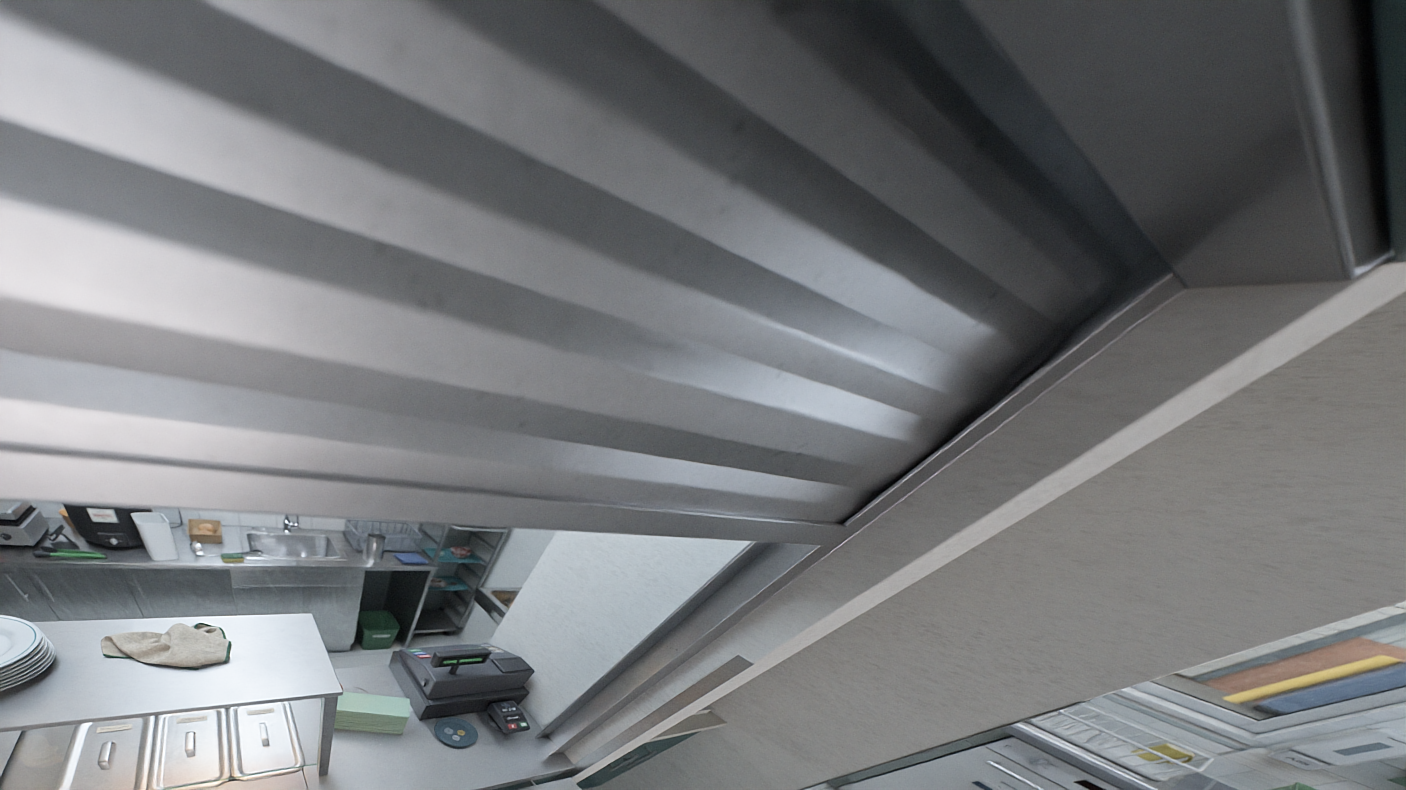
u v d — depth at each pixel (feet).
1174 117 0.658
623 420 1.004
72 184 0.507
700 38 0.586
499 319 0.754
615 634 3.055
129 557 5.536
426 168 0.590
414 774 3.309
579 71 0.569
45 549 5.245
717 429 1.109
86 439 0.729
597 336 0.830
